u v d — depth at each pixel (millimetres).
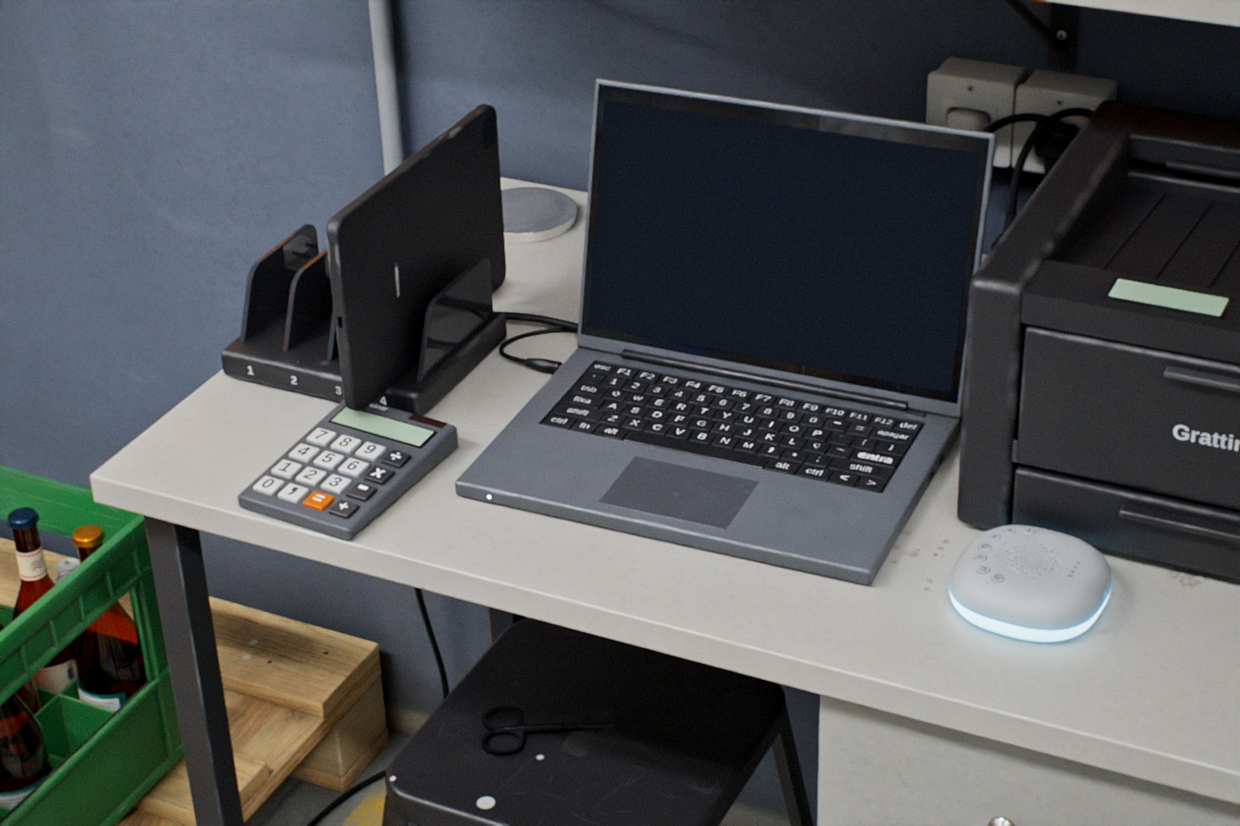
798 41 1946
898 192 1681
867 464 1655
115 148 2368
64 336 2543
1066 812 1467
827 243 1713
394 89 2142
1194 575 1546
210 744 1851
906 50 1904
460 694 1928
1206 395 1460
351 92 2192
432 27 2111
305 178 2271
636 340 1799
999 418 1539
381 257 1698
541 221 2041
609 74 2049
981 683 1450
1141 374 1474
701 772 1828
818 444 1682
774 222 1726
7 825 2091
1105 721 1412
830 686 1477
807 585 1551
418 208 1735
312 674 2479
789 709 2324
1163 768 1388
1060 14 1823
